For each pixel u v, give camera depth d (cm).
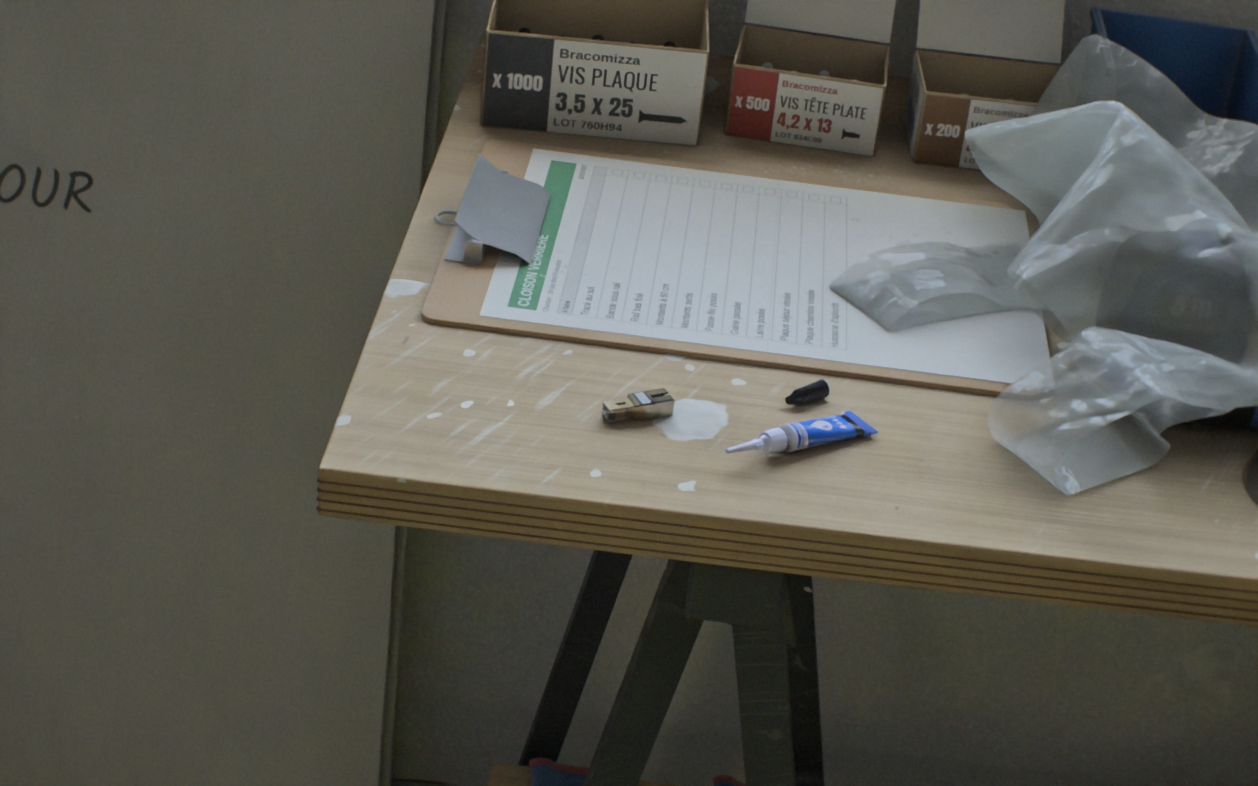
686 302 110.1
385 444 96.4
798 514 94.4
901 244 118.4
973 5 132.8
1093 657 166.5
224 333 147.4
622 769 113.1
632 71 125.9
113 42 140.5
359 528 152.1
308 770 159.7
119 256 145.9
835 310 110.8
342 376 147.9
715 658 169.7
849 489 96.5
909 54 142.3
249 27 139.5
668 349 105.8
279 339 147.2
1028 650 166.7
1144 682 167.3
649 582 166.5
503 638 170.6
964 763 173.1
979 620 165.6
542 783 154.9
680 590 106.1
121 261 146.0
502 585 167.9
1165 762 171.3
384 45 139.3
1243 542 95.4
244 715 158.4
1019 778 173.5
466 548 166.4
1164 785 172.6
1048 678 167.9
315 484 151.0
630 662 111.9
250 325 147.0
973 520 95.1
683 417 100.8
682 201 120.7
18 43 141.0
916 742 172.4
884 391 104.6
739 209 120.4
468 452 96.4
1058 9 132.9
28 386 150.0
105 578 155.1
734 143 129.3
